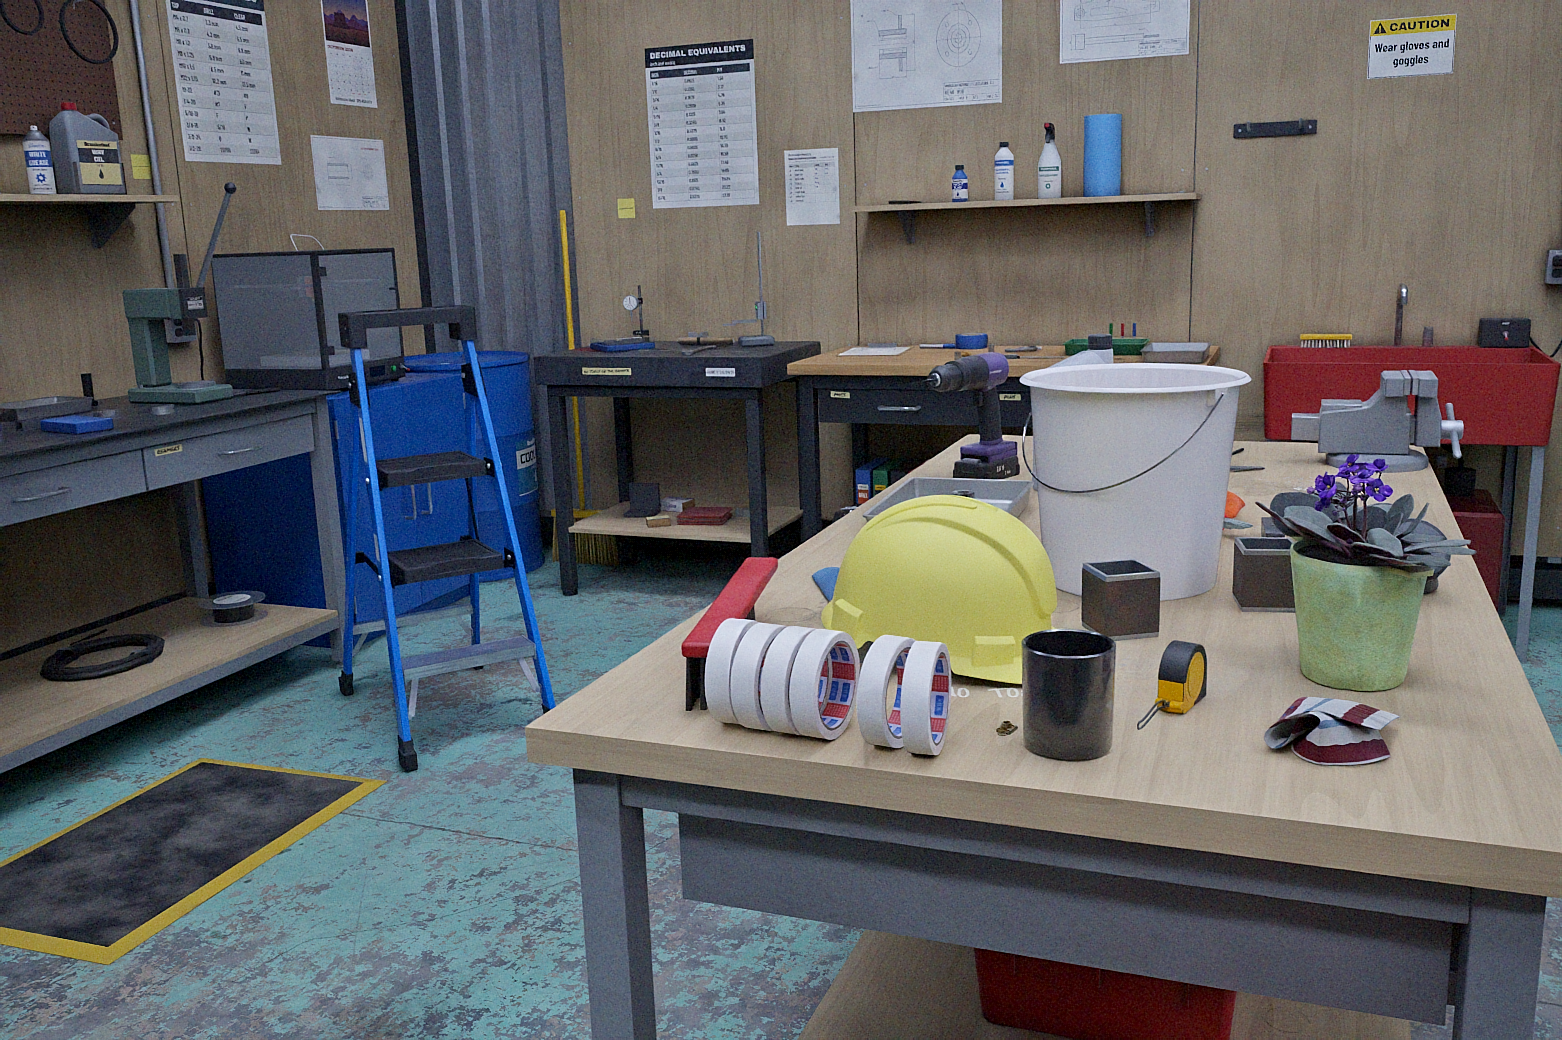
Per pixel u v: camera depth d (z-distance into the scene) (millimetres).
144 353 4018
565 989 2446
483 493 5273
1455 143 4254
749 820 1246
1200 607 1583
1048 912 1210
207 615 4266
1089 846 1128
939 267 4945
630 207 5351
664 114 5215
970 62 4750
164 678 3658
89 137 3965
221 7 4616
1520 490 4392
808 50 4955
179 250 4493
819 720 1184
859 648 1387
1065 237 4756
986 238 4859
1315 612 1291
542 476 5938
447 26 5670
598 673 4188
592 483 5684
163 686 3629
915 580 1337
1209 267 4601
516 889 2826
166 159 4426
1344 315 4477
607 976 1340
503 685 4108
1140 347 4381
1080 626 1526
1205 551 1619
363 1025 2356
